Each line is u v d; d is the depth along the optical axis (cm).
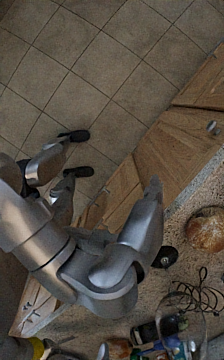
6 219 16.2
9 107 115.6
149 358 66.5
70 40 101.2
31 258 17.2
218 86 62.7
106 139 124.0
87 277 18.1
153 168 69.9
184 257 42.5
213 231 33.3
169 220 38.7
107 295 16.0
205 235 33.8
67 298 18.1
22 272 40.9
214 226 33.5
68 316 52.1
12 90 111.6
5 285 31.8
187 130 63.6
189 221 37.8
